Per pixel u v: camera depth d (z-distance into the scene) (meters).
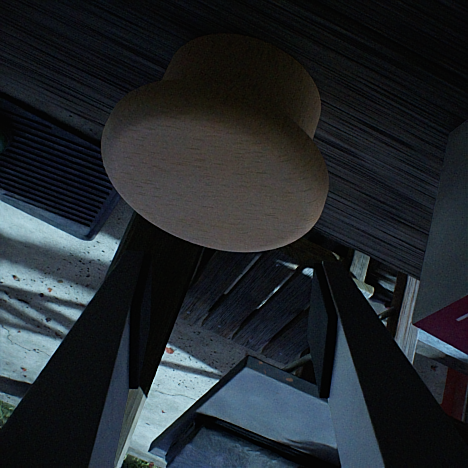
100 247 2.282
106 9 0.388
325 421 1.349
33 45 0.420
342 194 0.446
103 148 0.375
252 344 1.846
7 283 2.599
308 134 0.382
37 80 0.440
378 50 0.364
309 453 1.469
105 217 2.136
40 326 2.778
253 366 1.284
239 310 1.746
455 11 0.337
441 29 0.346
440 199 0.365
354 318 0.181
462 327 0.327
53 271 2.459
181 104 0.340
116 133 0.362
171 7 0.377
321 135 0.415
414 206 0.438
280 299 1.669
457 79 0.367
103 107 0.443
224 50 0.372
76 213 2.172
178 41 0.392
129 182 0.384
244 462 1.466
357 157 0.421
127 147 0.365
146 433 3.280
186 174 0.366
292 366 1.359
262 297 1.681
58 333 2.782
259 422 1.422
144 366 1.528
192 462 1.525
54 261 2.411
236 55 0.370
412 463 0.131
